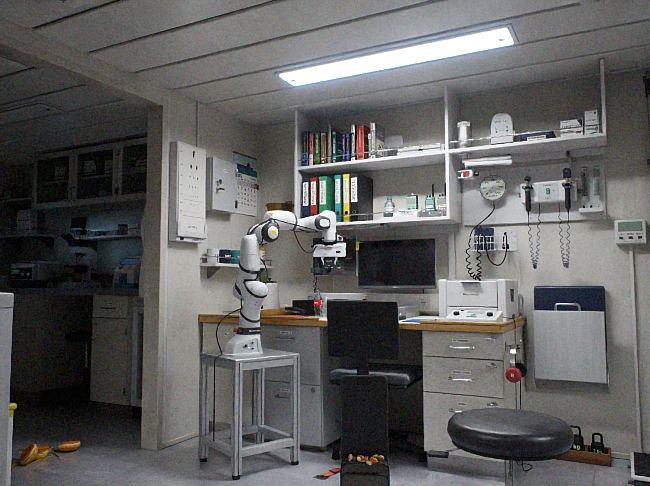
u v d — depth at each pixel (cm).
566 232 325.0
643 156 309.4
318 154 378.5
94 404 445.4
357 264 374.6
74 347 477.0
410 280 348.4
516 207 337.1
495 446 151.6
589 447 308.5
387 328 287.5
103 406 413.4
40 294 451.0
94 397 409.3
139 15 247.4
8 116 388.7
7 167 553.7
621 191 313.3
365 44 278.2
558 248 326.5
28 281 467.8
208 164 365.4
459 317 286.6
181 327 344.1
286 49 283.9
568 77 323.8
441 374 286.0
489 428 156.4
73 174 478.1
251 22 254.4
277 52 287.5
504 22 255.1
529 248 333.9
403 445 304.7
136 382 396.8
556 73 317.6
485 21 254.0
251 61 299.1
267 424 332.0
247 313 300.1
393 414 366.3
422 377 319.2
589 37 271.0
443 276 356.8
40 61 268.4
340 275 379.4
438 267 358.7
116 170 454.4
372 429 229.1
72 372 474.3
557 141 305.7
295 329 327.3
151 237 333.1
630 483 266.1
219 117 384.8
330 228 339.7
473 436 156.0
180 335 343.1
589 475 278.6
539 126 335.7
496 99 348.6
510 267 338.2
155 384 324.3
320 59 297.7
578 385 315.9
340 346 298.1
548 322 313.6
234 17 249.5
